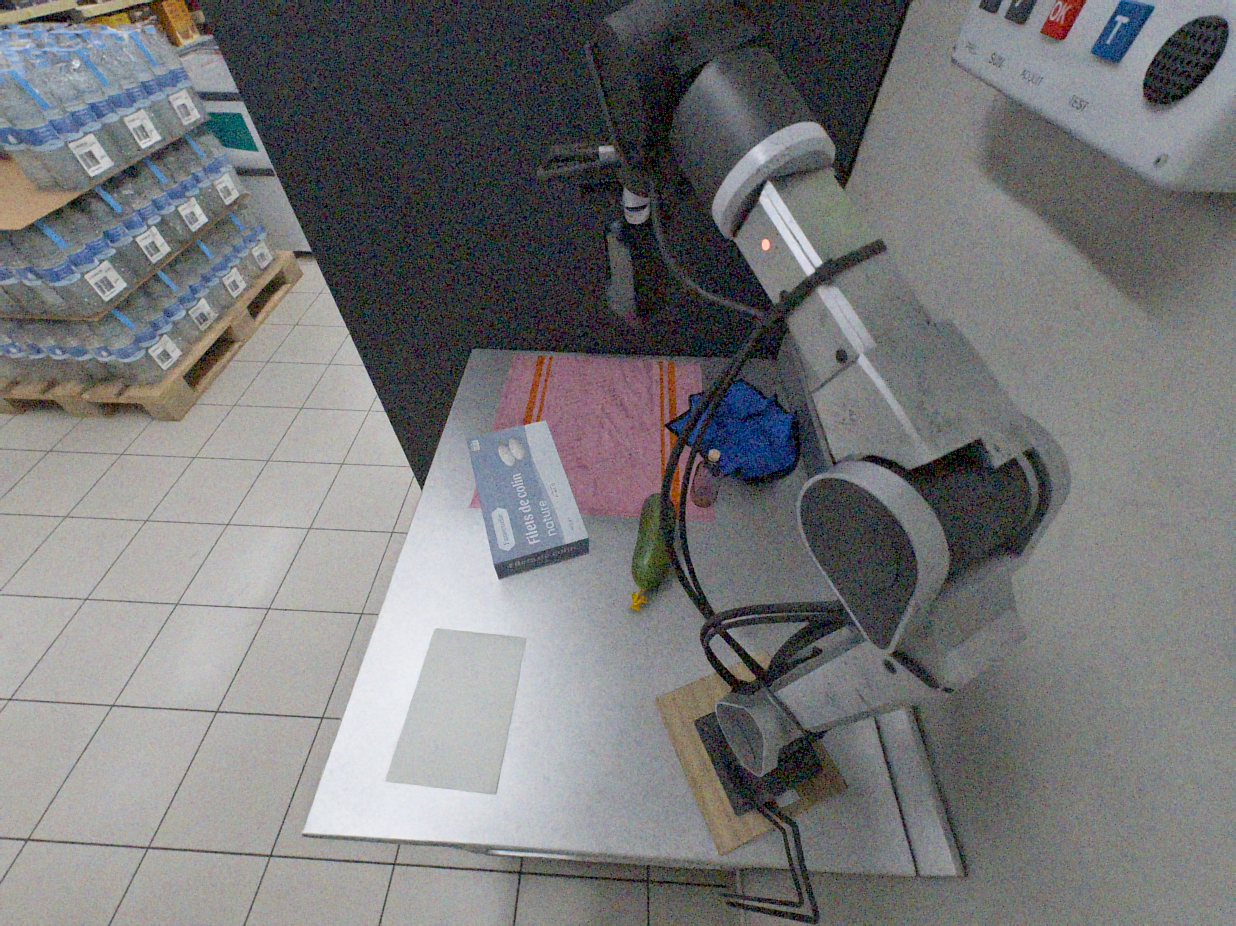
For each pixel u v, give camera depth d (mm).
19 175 1810
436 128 686
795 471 771
